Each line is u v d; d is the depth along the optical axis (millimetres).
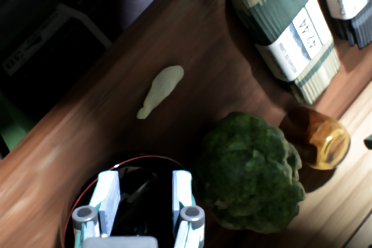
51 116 420
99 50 639
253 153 440
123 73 422
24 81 591
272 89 564
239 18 475
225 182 439
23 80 590
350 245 559
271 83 558
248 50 510
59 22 651
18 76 604
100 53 641
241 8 445
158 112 467
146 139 472
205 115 511
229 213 455
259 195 435
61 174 426
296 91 552
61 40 599
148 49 428
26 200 414
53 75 612
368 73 687
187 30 447
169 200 474
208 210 584
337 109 675
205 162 464
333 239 575
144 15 440
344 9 532
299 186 445
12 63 653
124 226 472
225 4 463
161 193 476
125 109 440
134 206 475
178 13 432
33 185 412
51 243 452
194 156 527
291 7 470
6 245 421
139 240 170
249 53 513
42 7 692
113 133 443
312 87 550
